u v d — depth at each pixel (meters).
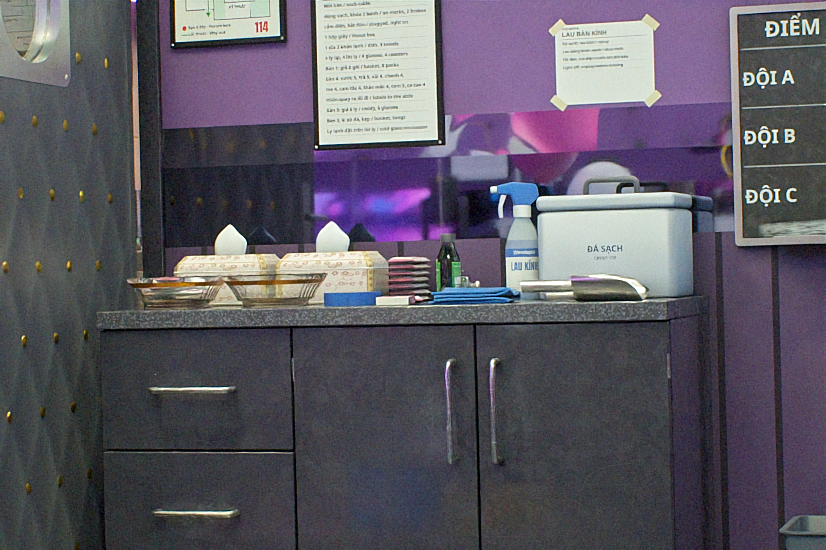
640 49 4.278
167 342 4.121
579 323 3.875
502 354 3.919
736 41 4.203
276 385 4.054
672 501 3.832
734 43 4.205
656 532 3.836
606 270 4.080
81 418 4.292
